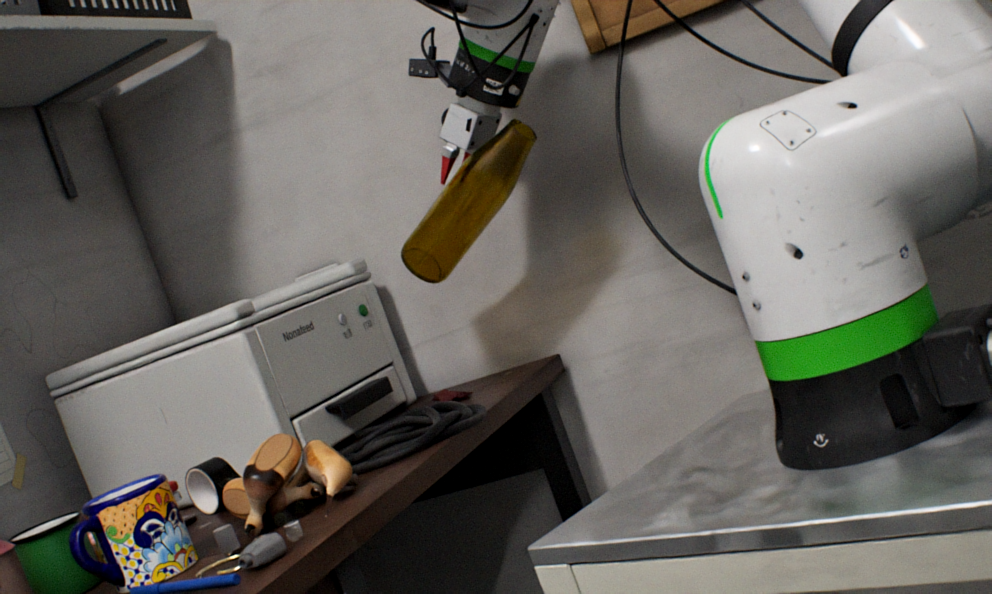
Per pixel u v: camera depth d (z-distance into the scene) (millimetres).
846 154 779
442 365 1838
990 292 1533
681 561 795
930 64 846
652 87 1641
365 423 1643
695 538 778
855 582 706
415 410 1515
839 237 776
